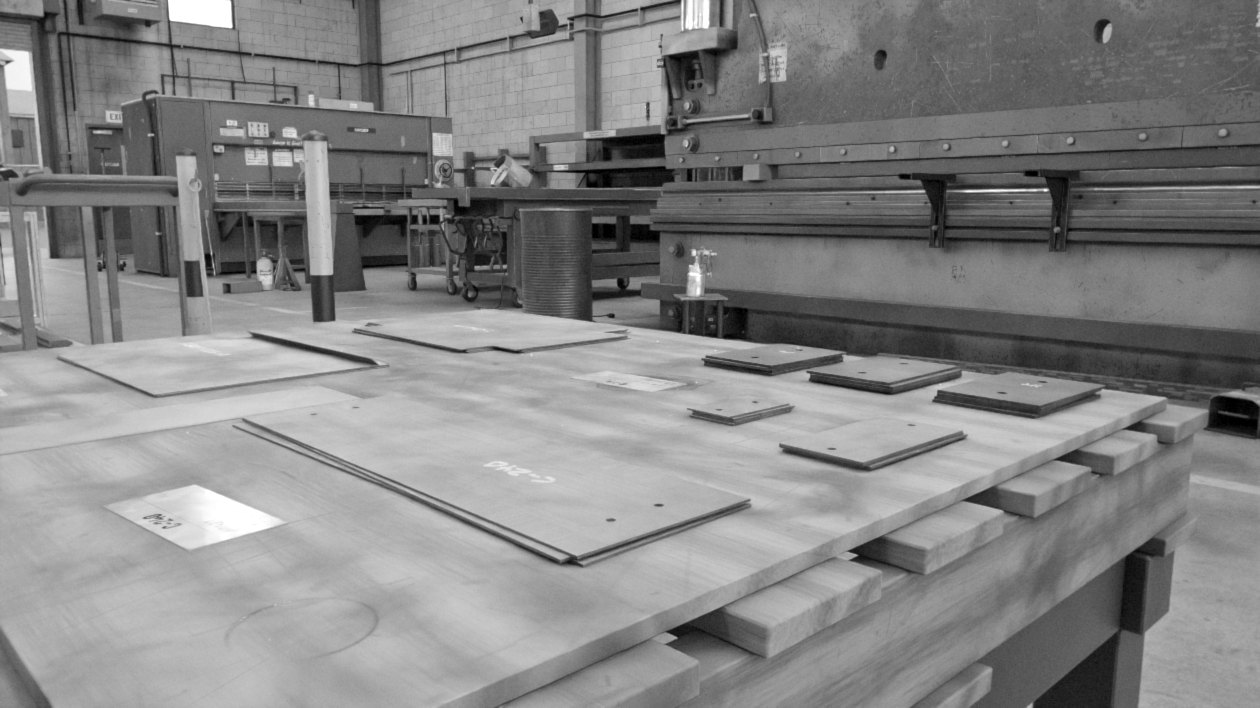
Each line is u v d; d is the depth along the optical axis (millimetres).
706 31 5550
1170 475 912
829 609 491
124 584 476
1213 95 3821
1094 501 775
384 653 402
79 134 14914
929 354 4821
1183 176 3918
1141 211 3961
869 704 554
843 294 5158
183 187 2502
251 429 800
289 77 17124
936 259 4736
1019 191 4421
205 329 2579
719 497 599
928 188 4519
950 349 4734
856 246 5065
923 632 591
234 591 467
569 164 12196
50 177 2516
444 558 511
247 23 16504
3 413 872
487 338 1324
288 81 17120
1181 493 944
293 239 11702
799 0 5210
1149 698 1523
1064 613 809
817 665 509
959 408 890
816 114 5211
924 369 1033
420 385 1007
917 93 4761
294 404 906
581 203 7706
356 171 12168
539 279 5323
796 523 567
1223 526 2342
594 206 7807
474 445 730
